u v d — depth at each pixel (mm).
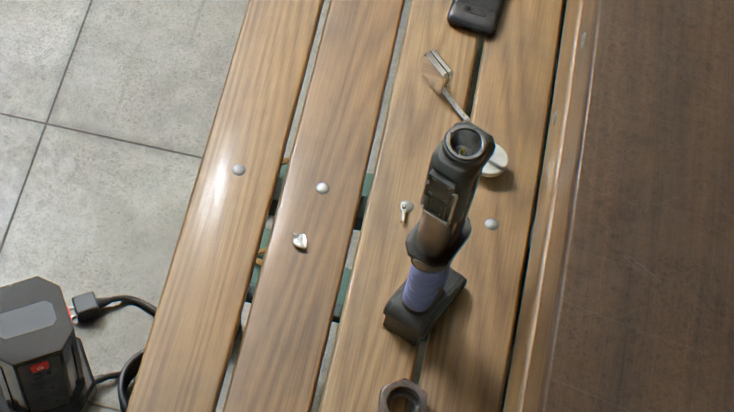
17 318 1751
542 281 1215
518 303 1655
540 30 1691
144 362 1476
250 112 1638
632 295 928
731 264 938
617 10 1054
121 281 2009
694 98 1011
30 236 2050
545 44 1680
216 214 1568
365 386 1455
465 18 1684
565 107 1312
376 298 1509
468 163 1199
